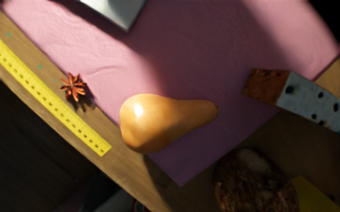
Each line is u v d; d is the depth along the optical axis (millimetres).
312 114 170
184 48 207
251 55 212
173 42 204
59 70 208
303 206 243
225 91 228
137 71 214
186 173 271
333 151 273
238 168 227
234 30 201
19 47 195
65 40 196
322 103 166
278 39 205
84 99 223
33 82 211
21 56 199
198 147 256
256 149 259
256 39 205
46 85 214
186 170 269
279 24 198
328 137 262
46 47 197
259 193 193
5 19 180
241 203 201
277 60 215
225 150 260
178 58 211
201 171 271
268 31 202
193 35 202
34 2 177
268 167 212
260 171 208
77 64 207
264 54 212
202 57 211
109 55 206
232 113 239
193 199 291
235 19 196
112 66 210
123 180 270
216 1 188
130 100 184
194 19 195
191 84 223
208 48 208
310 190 252
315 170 285
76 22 190
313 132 257
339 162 283
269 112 241
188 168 268
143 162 261
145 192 281
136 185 275
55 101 222
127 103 183
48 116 229
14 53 197
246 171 216
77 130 237
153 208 293
